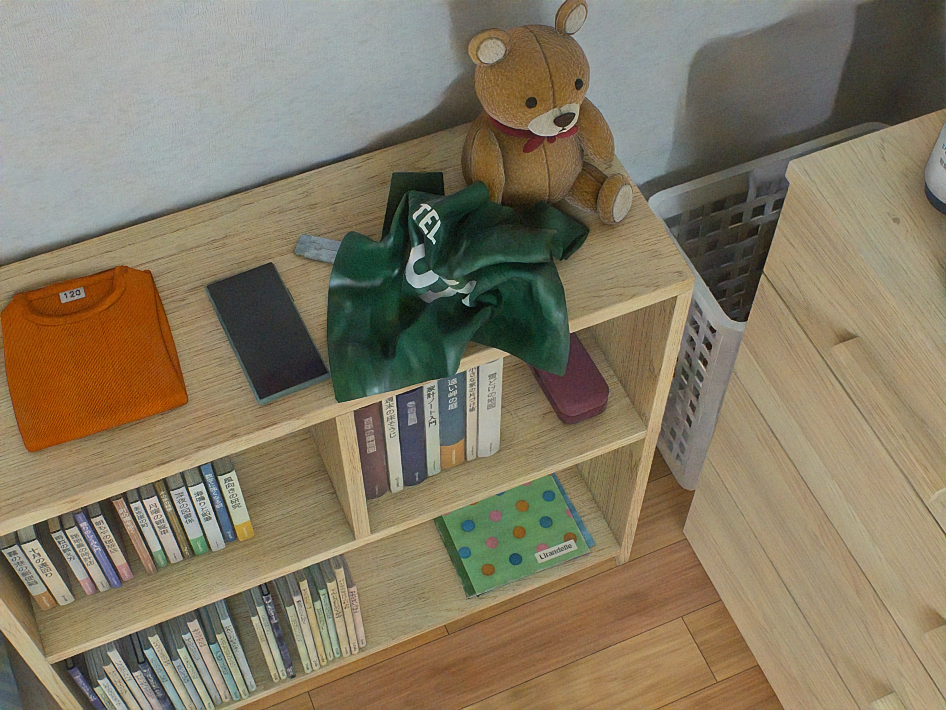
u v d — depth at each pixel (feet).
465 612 5.860
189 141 4.327
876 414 3.839
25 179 4.169
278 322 4.186
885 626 4.456
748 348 4.746
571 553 5.970
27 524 3.882
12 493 3.872
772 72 5.333
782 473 4.830
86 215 4.401
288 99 4.359
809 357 4.323
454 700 5.819
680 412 6.028
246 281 4.278
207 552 4.820
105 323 4.153
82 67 3.916
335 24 4.185
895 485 4.068
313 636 5.425
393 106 4.589
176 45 3.993
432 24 4.357
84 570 4.579
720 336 5.202
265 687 5.646
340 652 5.702
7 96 3.888
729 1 4.877
